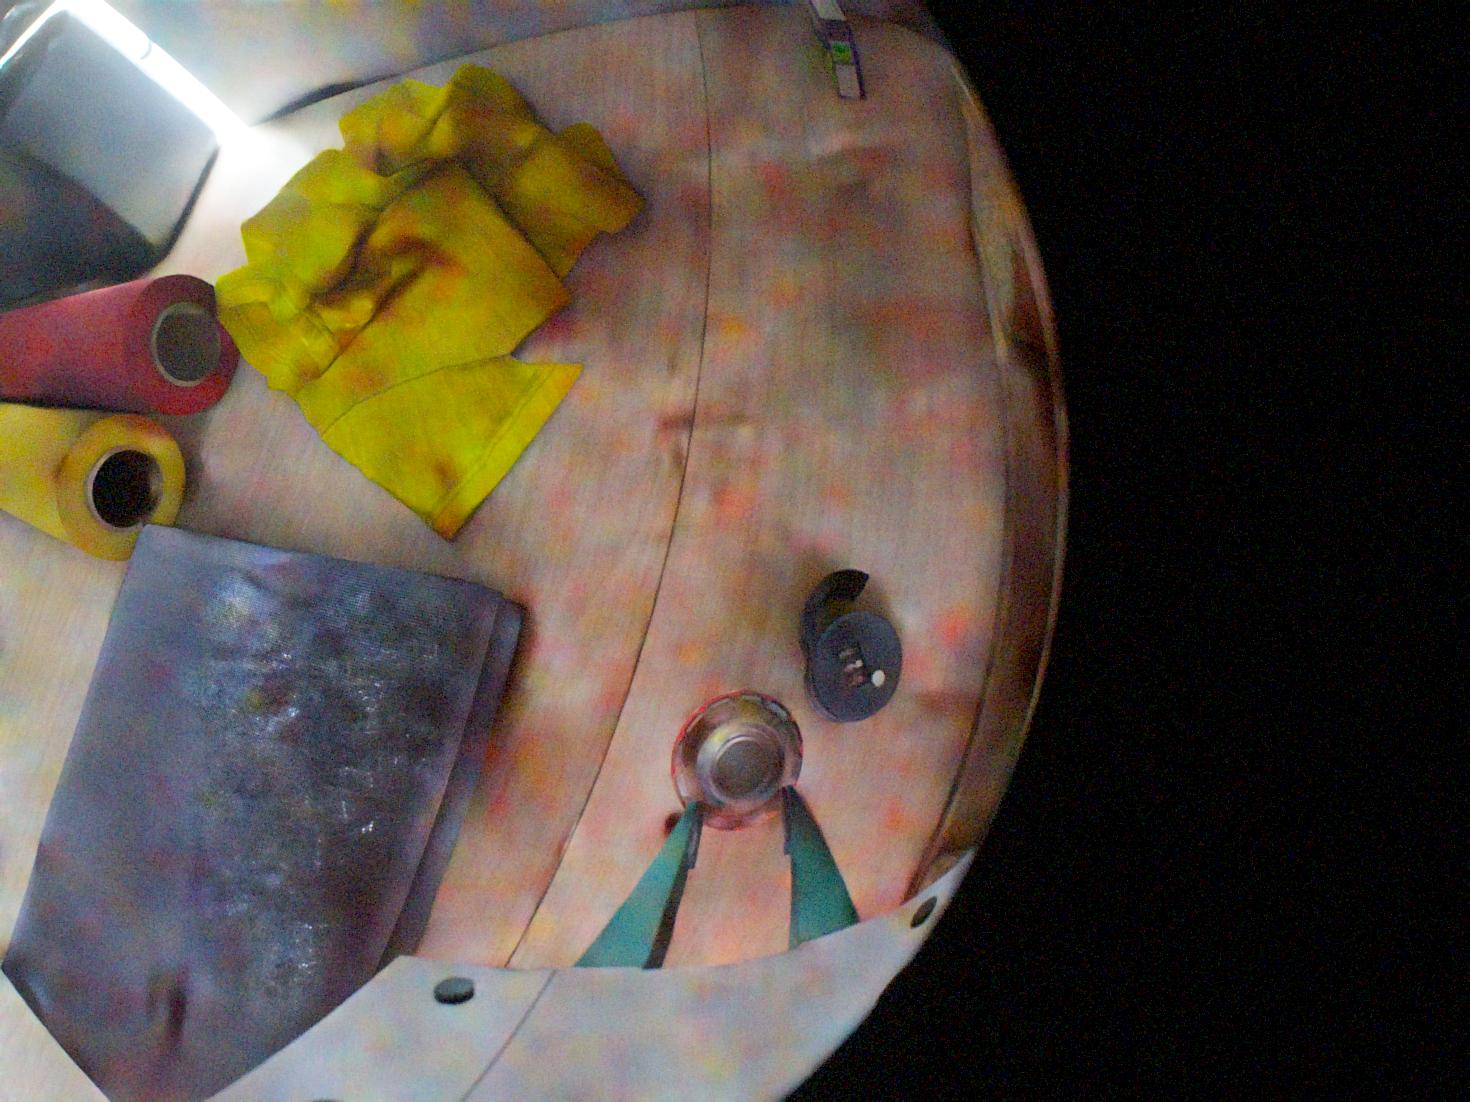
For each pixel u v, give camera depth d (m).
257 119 0.777
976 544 0.146
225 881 0.300
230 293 0.551
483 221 0.388
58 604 0.663
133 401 0.558
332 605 0.325
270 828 0.297
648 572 0.283
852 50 0.196
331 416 0.479
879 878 0.126
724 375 0.283
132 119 0.715
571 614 0.306
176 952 0.298
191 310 0.562
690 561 0.269
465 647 0.275
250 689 0.342
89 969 0.336
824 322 0.243
